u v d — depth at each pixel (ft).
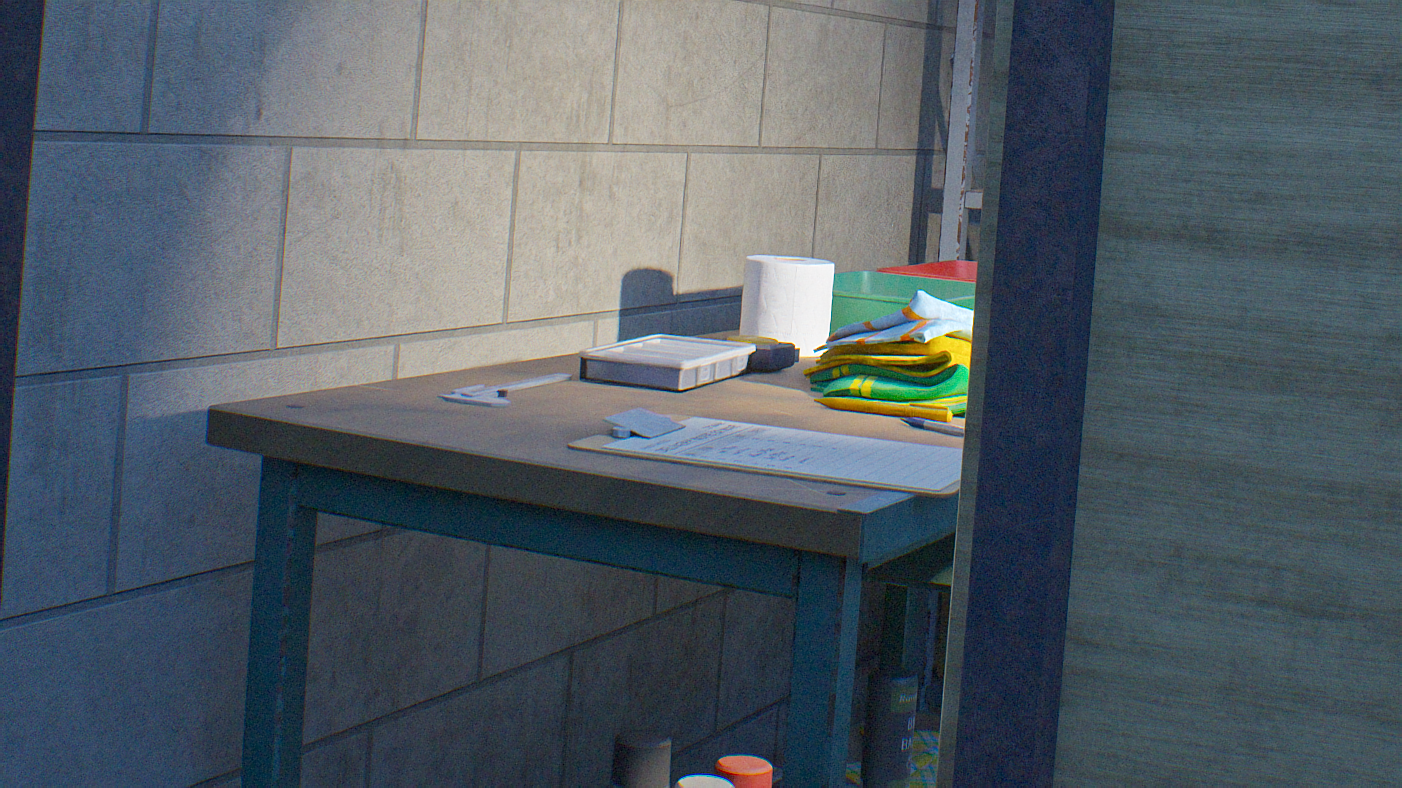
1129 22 4.240
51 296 5.913
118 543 6.193
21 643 5.842
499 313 8.017
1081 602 4.191
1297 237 4.082
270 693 6.122
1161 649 4.122
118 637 6.203
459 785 7.897
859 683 11.343
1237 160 4.138
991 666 4.114
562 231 8.398
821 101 10.522
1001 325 4.158
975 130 12.465
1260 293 4.101
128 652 6.244
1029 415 4.123
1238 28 4.156
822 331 8.425
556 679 8.508
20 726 5.843
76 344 6.010
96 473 6.101
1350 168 4.053
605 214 8.693
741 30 9.705
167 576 6.394
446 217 7.673
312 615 7.054
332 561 7.144
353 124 7.151
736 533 5.444
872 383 7.307
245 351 6.693
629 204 8.866
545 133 8.250
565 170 8.396
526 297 8.183
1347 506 4.007
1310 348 4.057
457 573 7.834
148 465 6.303
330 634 7.147
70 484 6.005
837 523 5.340
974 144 11.668
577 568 8.621
